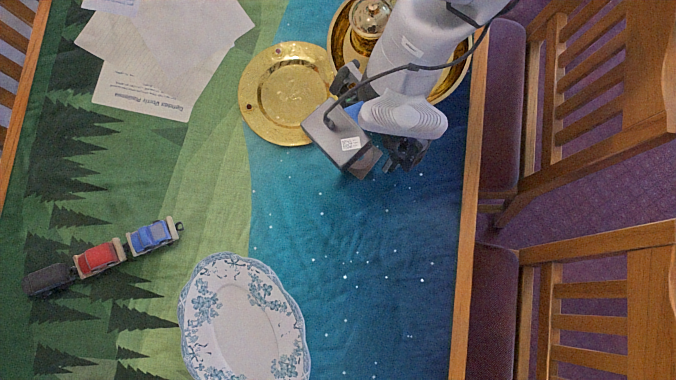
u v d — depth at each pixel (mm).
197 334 739
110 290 771
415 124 571
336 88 707
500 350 1019
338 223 780
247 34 840
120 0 854
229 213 787
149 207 792
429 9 511
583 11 964
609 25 874
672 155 1540
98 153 810
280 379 727
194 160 804
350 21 793
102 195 798
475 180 787
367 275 765
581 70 944
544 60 1604
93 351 755
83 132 817
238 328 749
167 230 750
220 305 755
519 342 1056
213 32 839
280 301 742
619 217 1510
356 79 675
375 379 738
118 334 759
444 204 781
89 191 799
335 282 764
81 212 794
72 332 761
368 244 773
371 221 779
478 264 1046
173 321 760
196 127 813
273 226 782
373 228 777
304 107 813
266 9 847
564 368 1438
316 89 818
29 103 828
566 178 947
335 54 810
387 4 791
